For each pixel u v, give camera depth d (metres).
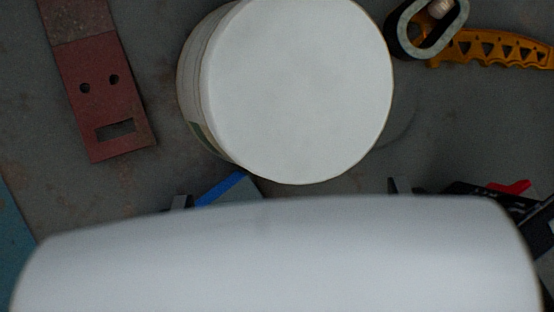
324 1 0.424
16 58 0.456
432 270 0.088
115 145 0.458
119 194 0.484
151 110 0.485
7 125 0.458
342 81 0.433
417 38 0.532
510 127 0.573
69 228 0.476
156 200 0.492
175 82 0.488
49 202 0.470
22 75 0.458
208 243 0.091
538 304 0.088
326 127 0.432
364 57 0.436
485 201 0.099
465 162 0.563
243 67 0.413
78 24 0.463
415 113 0.546
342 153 0.437
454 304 0.087
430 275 0.088
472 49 0.548
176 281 0.089
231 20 0.408
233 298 0.088
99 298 0.089
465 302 0.087
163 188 0.492
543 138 0.584
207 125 0.426
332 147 0.435
